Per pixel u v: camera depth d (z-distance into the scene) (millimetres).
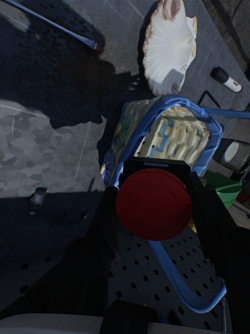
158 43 224
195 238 535
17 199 229
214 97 366
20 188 223
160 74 249
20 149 198
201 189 73
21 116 182
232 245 52
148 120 146
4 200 220
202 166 241
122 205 78
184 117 216
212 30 269
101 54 195
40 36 159
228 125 473
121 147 189
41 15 145
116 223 91
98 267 71
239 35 1481
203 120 196
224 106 408
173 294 328
